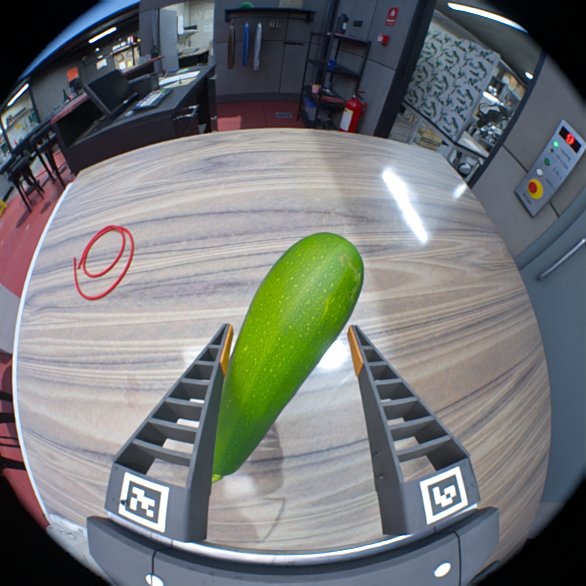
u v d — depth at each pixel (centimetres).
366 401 9.3
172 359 26.8
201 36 241.6
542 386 28.8
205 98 117.0
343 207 42.0
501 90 159.7
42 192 158.7
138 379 24.7
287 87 251.1
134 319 28.2
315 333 10.2
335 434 25.0
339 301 10.3
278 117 238.3
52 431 16.2
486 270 40.9
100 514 11.7
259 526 17.7
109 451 18.7
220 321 30.0
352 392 27.6
